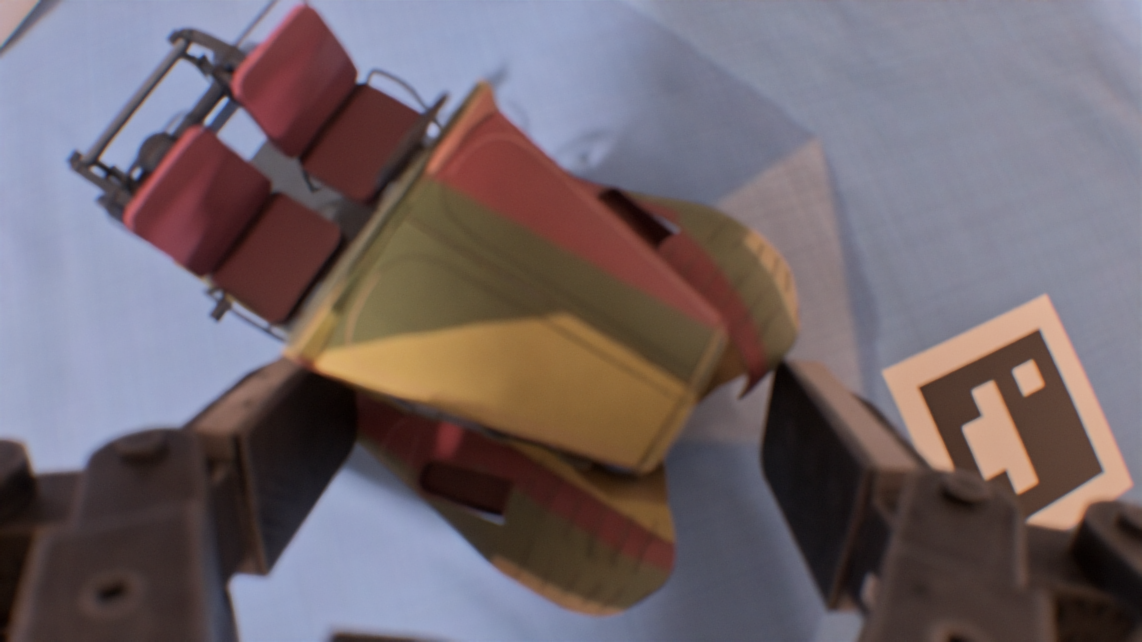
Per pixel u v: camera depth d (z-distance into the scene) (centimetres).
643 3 14.7
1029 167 13.9
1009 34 14.8
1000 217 13.6
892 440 7.5
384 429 10.7
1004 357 12.8
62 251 13.1
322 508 11.9
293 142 9.7
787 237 13.3
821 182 13.6
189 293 12.9
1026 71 14.5
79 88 14.0
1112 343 12.9
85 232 13.2
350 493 12.0
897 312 13.0
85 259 13.0
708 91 14.1
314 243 9.7
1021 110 14.2
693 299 8.1
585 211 8.3
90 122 13.8
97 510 5.3
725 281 9.7
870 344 12.8
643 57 14.3
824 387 9.0
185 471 6.0
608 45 14.4
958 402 12.5
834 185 13.6
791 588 11.7
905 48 14.6
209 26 14.4
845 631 11.5
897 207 13.5
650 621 11.5
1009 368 12.7
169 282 12.9
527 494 9.3
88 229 13.2
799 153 13.8
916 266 13.2
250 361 12.6
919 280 13.2
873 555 6.9
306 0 8.7
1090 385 12.7
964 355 12.8
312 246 9.7
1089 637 5.5
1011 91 14.4
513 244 7.8
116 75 14.1
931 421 12.4
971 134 14.0
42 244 13.1
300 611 11.5
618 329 7.6
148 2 14.6
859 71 14.4
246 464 7.2
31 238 13.1
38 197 13.4
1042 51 14.7
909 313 13.0
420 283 7.7
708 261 9.9
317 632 11.4
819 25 14.6
